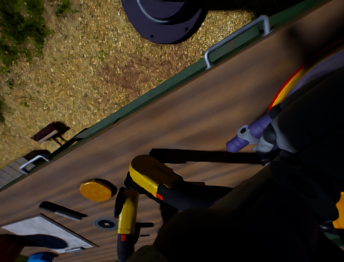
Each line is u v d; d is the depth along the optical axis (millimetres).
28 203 400
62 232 492
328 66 194
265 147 125
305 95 93
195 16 795
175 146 286
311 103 86
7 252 485
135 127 262
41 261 592
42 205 385
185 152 295
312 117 84
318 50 194
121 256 286
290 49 193
